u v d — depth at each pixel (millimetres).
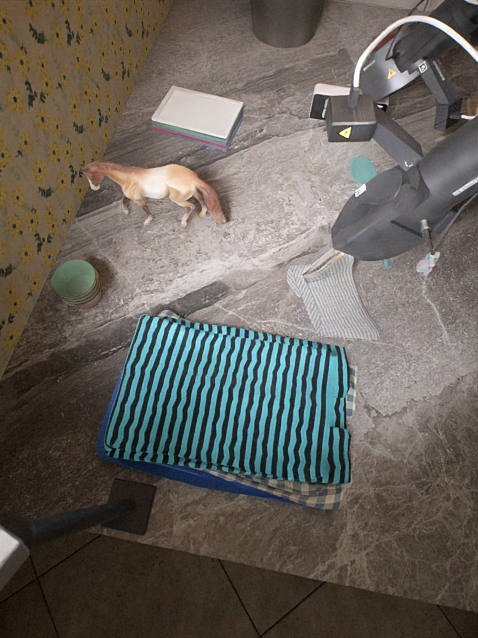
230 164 776
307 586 1036
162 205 727
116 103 807
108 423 493
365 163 765
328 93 781
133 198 629
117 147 795
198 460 497
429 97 872
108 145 797
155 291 644
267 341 584
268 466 493
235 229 703
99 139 759
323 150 795
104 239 691
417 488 512
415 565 473
